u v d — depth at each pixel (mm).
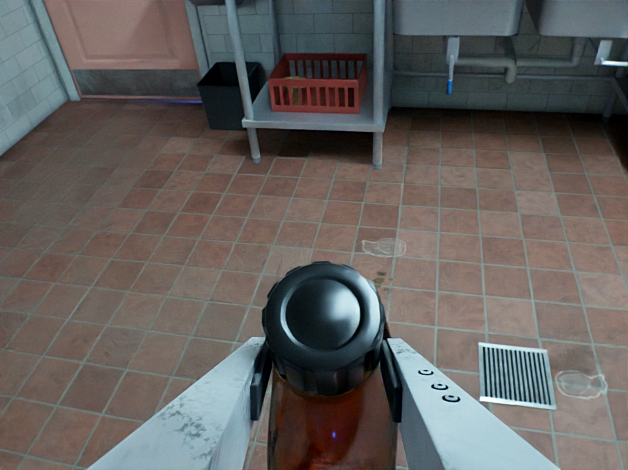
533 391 1381
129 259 1941
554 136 2383
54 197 2315
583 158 2222
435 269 1773
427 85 2608
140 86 2986
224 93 2512
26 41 2773
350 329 123
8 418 1444
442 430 88
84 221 2152
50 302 1795
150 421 92
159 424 90
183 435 86
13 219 2207
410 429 107
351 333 123
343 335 122
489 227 1920
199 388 109
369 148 2420
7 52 2650
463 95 2602
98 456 1337
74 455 1343
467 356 1490
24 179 2461
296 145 2497
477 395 1389
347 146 2450
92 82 3037
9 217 2222
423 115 2632
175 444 83
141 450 81
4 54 2632
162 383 1500
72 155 2603
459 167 2240
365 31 2492
